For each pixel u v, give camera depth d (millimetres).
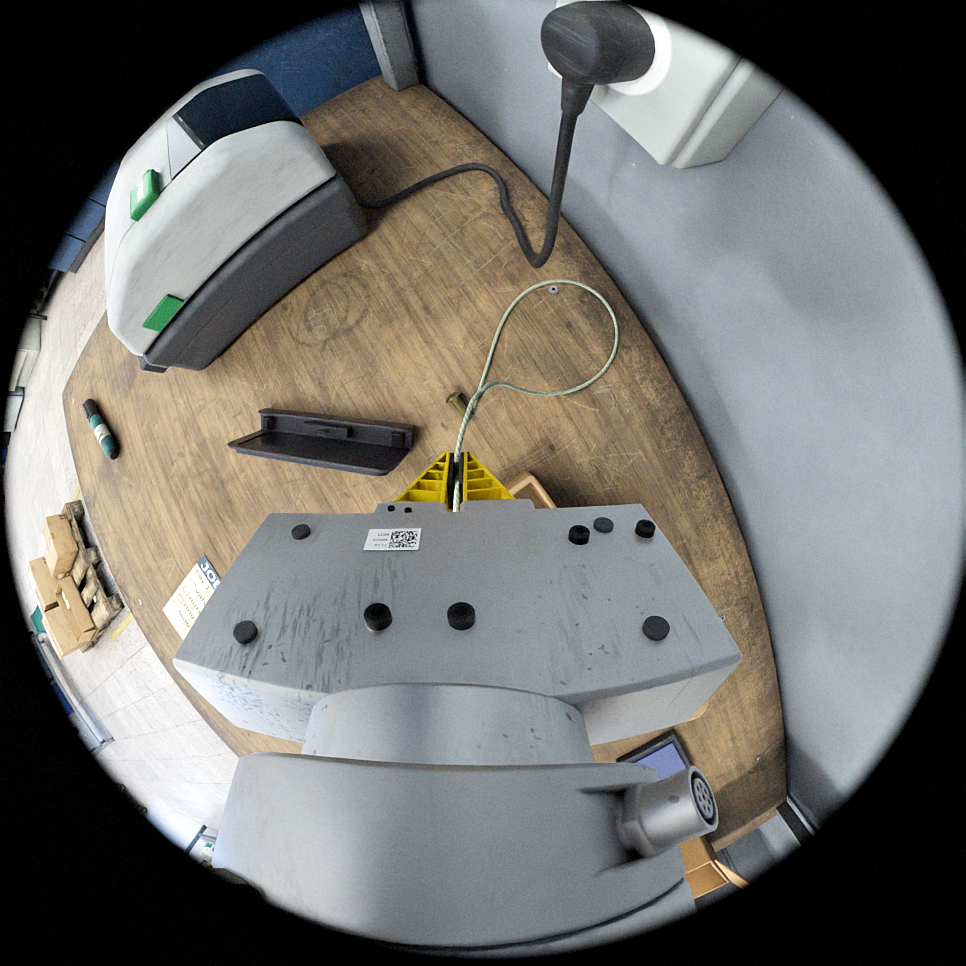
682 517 269
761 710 290
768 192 88
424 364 262
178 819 1654
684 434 263
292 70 180
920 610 82
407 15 136
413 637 65
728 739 294
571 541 93
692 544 271
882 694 113
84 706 1518
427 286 256
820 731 212
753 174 88
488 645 64
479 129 256
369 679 55
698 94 53
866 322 81
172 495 279
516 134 219
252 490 275
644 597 73
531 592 77
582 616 70
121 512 284
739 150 84
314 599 72
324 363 264
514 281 254
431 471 152
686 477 266
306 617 67
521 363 261
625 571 81
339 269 255
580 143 171
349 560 85
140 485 279
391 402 266
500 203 242
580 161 188
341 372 264
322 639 62
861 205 51
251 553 85
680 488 267
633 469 266
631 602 72
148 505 281
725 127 68
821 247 82
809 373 131
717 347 200
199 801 1505
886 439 94
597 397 262
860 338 88
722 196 114
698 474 265
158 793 1592
